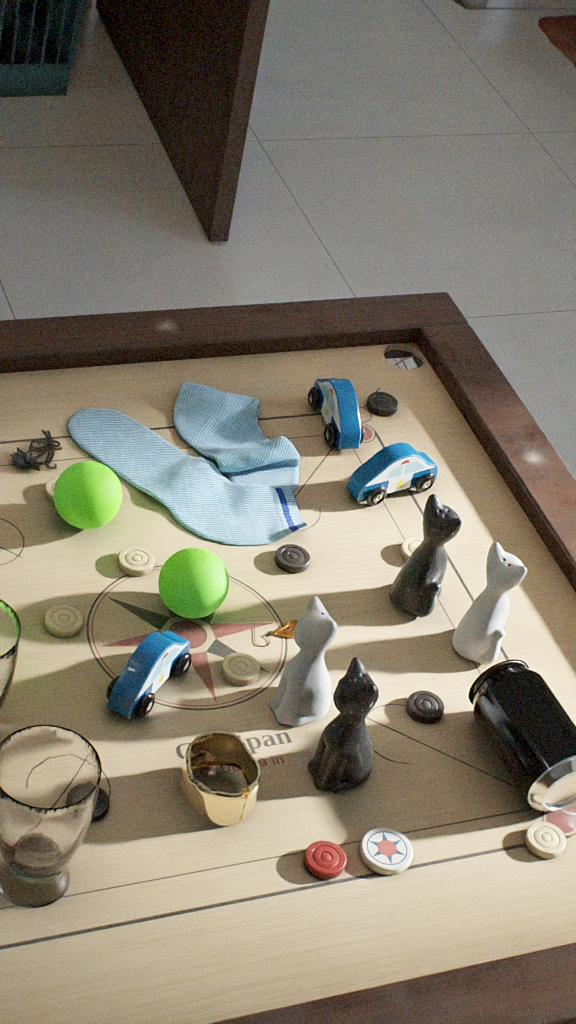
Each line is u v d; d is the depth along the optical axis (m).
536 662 1.549
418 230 3.288
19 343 1.726
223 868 1.324
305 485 1.674
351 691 1.339
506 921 1.333
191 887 1.306
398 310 1.885
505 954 1.310
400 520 1.660
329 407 1.730
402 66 3.777
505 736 1.413
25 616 1.482
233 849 1.339
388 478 1.661
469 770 1.440
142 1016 1.218
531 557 1.653
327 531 1.630
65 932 1.258
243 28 2.865
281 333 1.816
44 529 1.566
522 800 1.426
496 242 3.305
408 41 3.872
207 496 1.630
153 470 1.647
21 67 3.355
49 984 1.224
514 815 1.413
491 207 3.398
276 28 3.807
